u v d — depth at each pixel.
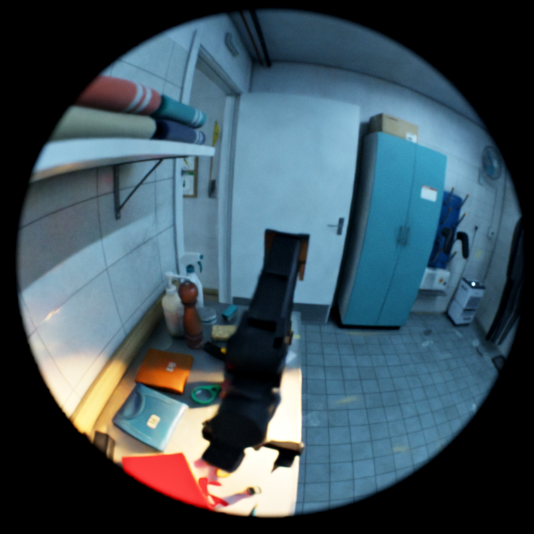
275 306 0.308
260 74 1.650
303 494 0.732
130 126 0.230
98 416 0.377
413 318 2.391
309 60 1.487
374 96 1.621
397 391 1.446
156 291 0.829
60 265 0.339
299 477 0.855
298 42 1.149
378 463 0.874
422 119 1.621
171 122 0.341
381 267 1.879
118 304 0.582
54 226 0.308
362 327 2.219
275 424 0.494
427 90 1.344
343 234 1.914
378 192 1.634
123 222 0.578
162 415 0.441
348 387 1.543
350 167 1.684
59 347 0.316
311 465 0.937
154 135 0.332
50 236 0.299
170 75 0.568
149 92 0.234
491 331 1.573
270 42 1.185
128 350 0.596
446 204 1.880
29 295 0.239
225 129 1.658
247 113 1.553
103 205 0.472
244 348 0.255
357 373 1.676
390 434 1.079
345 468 0.887
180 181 0.887
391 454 0.916
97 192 0.437
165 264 0.891
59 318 0.330
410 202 1.626
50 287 0.307
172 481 0.255
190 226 2.341
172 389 0.532
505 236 1.753
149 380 0.537
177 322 0.741
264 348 0.254
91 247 0.448
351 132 1.562
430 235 1.709
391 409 1.289
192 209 2.266
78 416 0.296
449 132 1.602
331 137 1.597
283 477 0.341
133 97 0.207
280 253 0.397
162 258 0.860
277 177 1.761
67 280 0.365
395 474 0.749
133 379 0.549
